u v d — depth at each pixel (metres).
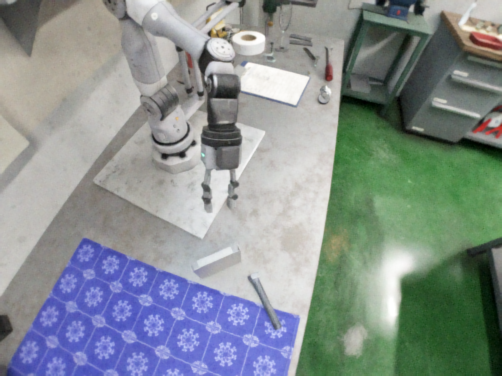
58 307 0.487
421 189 1.623
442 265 1.319
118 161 0.702
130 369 0.426
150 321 0.477
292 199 0.636
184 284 0.521
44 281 0.519
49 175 0.576
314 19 1.901
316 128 0.778
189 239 0.581
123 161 0.701
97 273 0.533
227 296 0.506
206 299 0.503
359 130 1.952
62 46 0.509
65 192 0.641
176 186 0.648
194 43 0.329
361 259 1.369
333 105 0.843
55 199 0.612
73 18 0.510
